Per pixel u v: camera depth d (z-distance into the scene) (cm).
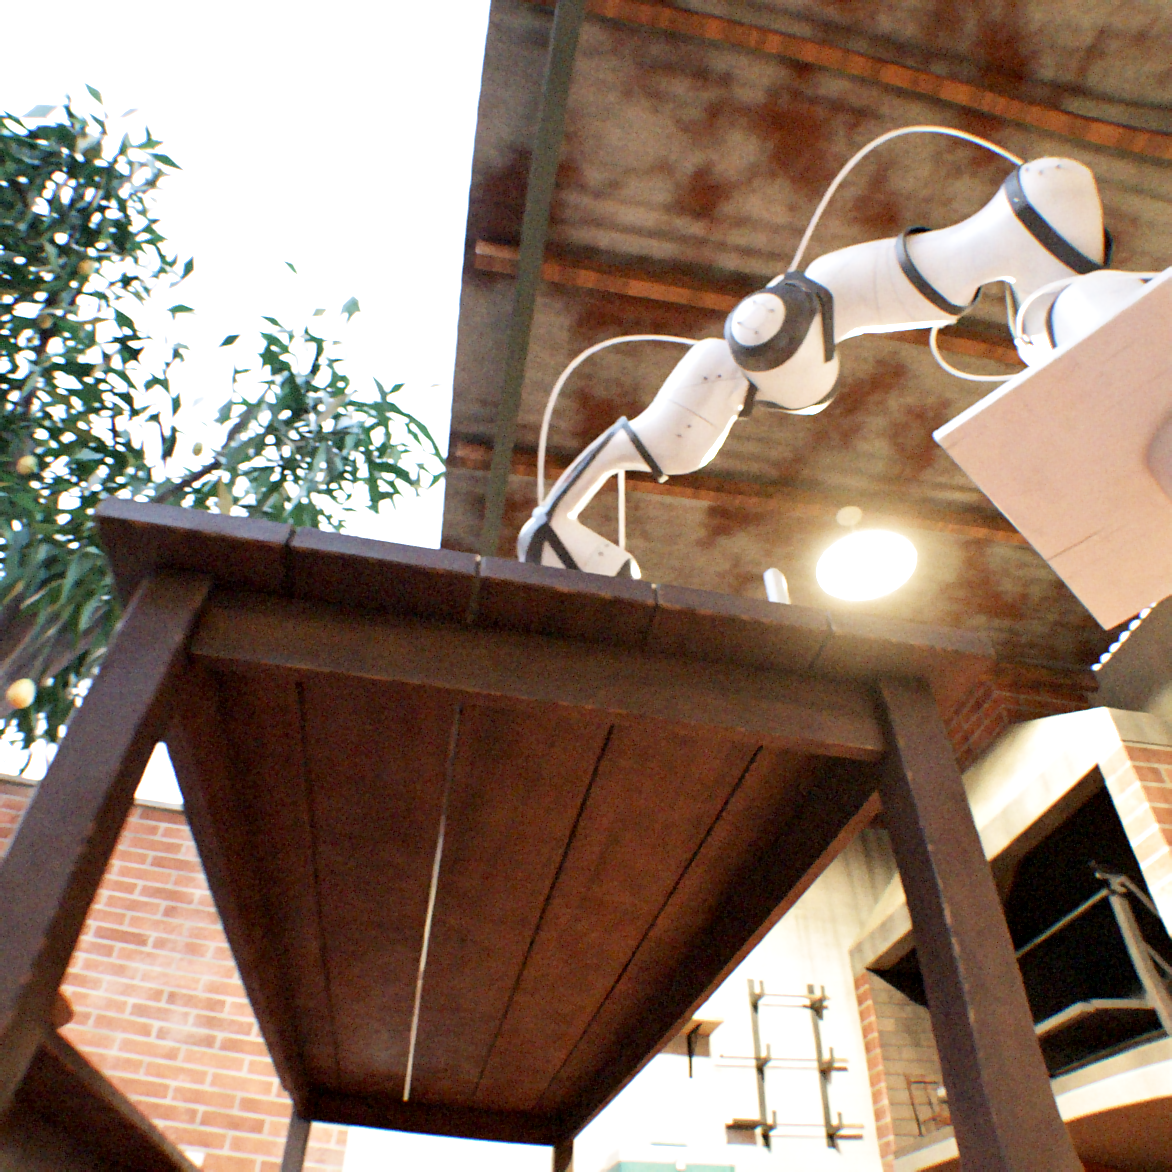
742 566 319.1
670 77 198.6
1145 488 69.5
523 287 215.1
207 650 74.3
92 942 338.1
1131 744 247.4
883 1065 348.5
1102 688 362.1
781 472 286.9
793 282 101.4
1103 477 69.0
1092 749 259.8
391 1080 208.6
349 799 107.5
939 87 190.5
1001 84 198.3
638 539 308.0
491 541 278.9
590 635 82.9
